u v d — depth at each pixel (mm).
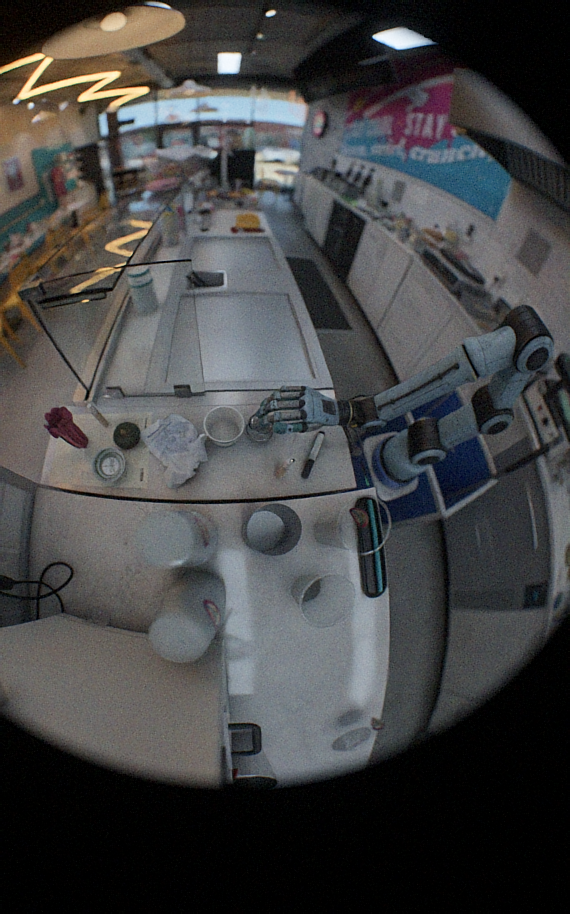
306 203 3685
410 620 790
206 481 559
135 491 534
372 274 1897
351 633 289
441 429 544
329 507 451
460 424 469
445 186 1240
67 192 3387
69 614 282
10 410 1513
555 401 427
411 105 909
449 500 830
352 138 2353
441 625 697
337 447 614
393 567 1027
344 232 2267
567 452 422
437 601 823
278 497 550
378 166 1980
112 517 422
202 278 1082
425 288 1233
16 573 279
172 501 559
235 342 830
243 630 309
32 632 150
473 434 451
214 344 822
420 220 1707
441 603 805
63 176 2761
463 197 1096
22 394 1605
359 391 1732
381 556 379
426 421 591
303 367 780
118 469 551
